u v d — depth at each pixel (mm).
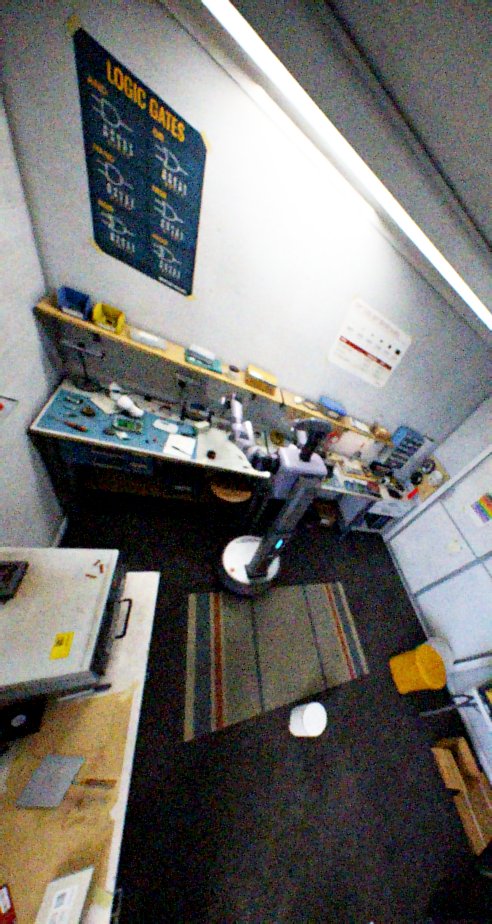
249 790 1453
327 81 535
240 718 1624
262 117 1036
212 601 1964
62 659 723
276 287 1477
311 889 1348
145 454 1482
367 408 2327
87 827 718
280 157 1124
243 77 955
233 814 1368
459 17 351
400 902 1490
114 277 1285
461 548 2683
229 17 520
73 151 992
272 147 1099
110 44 858
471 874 1751
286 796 1516
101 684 897
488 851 1891
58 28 821
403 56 467
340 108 561
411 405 2429
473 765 2035
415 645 2749
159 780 1311
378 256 1482
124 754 828
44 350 1299
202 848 1251
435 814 1861
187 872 1189
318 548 2889
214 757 1462
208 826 1301
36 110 913
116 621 977
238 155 1093
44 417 1281
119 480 1966
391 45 466
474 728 2381
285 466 1279
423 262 1540
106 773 788
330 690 2014
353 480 2479
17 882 626
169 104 966
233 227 1252
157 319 1457
